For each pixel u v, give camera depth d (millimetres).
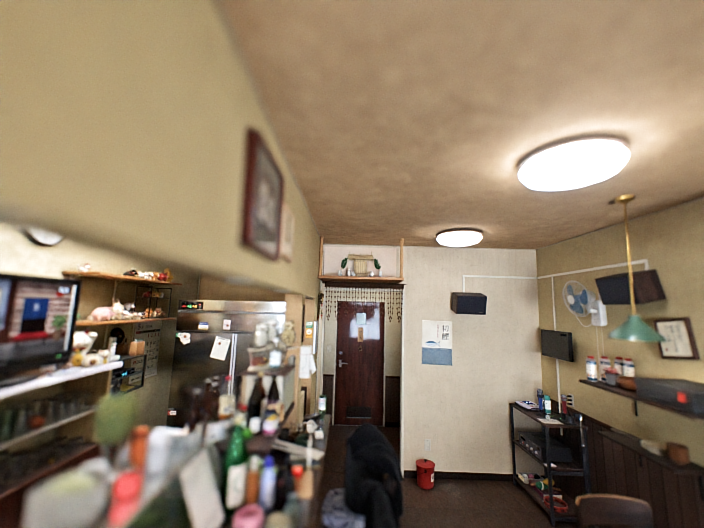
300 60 1053
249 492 1500
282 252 1610
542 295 3881
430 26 918
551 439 3401
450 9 867
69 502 907
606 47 984
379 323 5443
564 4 851
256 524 1362
